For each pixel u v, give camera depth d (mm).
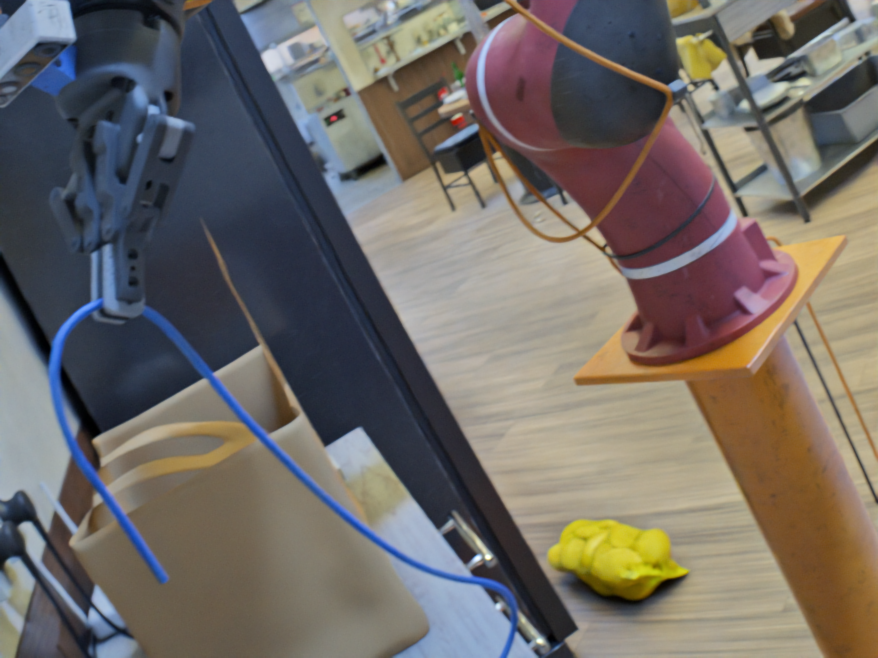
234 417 954
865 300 2607
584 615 1893
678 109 6179
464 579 588
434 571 576
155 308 1556
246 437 832
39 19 500
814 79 3511
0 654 708
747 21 3381
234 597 671
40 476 1143
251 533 684
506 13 9567
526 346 3610
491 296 4422
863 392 2180
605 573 1849
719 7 3356
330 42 9006
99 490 449
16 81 530
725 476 2151
